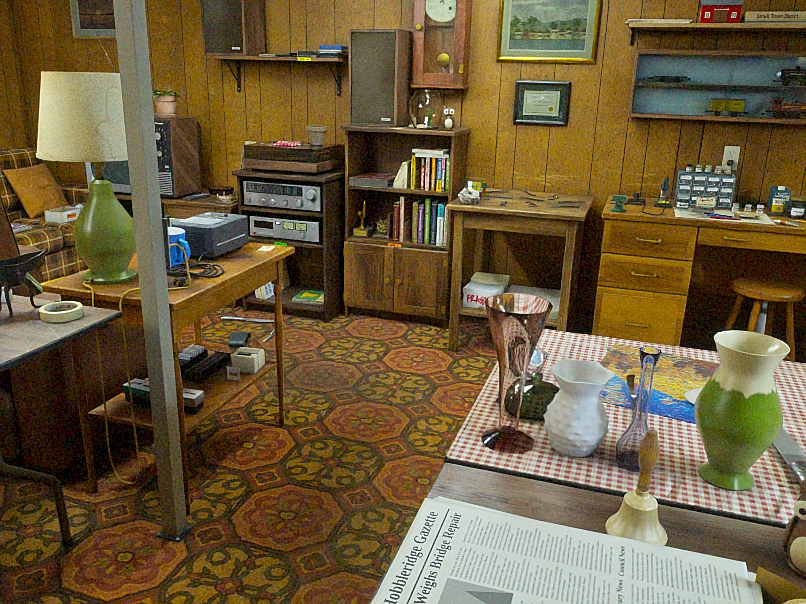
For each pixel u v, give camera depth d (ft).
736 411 3.426
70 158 6.252
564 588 2.760
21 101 15.442
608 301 10.913
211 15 12.708
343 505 7.544
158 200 6.034
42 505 7.409
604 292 10.903
